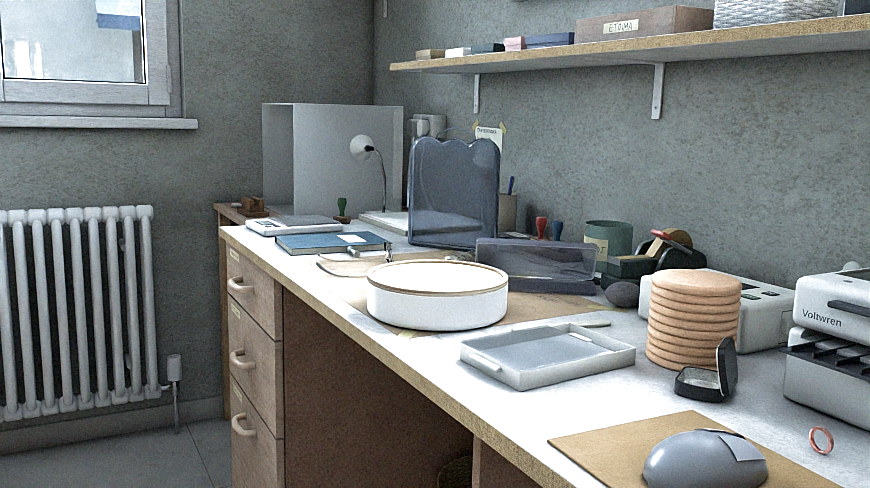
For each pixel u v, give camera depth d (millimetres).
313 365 1405
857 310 651
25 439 2117
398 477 1544
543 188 1645
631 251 1324
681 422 670
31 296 2069
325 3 2335
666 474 540
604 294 1152
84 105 2101
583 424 667
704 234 1245
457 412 717
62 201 2066
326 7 2338
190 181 2226
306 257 1376
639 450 612
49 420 2147
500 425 661
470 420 694
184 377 2318
